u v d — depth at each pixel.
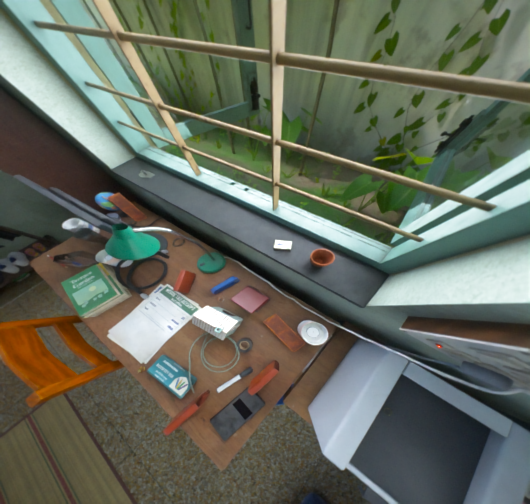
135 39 0.282
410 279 0.336
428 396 0.431
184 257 0.725
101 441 1.026
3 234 1.311
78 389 1.153
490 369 0.228
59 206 1.486
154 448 0.998
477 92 0.147
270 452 0.963
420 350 0.485
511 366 0.180
